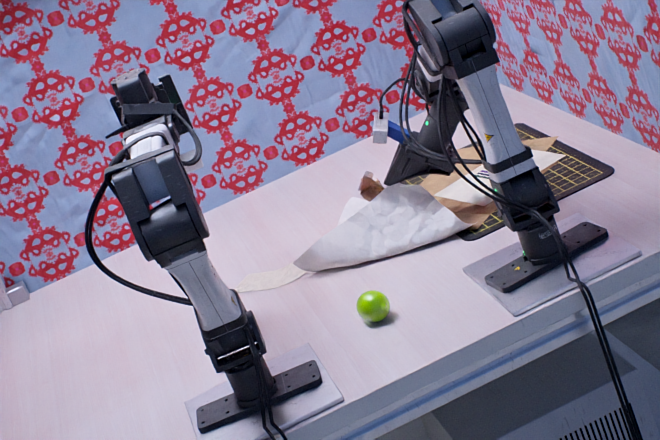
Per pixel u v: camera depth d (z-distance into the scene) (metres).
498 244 2.108
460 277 2.048
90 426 2.061
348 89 2.856
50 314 2.619
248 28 2.761
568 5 2.297
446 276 2.071
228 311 1.809
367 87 2.867
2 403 2.286
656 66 2.055
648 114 2.172
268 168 2.857
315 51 2.813
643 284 1.896
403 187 2.256
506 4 2.615
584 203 2.128
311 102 2.842
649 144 2.226
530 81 2.687
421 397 1.861
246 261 2.474
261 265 2.425
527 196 1.920
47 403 2.210
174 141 1.879
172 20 2.714
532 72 2.649
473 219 2.231
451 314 1.941
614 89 2.266
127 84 1.897
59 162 2.732
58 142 2.720
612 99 2.296
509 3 2.595
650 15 1.992
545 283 1.899
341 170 2.758
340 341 2.000
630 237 1.951
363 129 2.891
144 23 2.701
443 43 1.855
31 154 2.712
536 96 2.693
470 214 2.257
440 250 2.174
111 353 2.307
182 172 1.671
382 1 2.823
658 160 2.174
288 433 1.799
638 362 2.752
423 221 2.213
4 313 2.735
